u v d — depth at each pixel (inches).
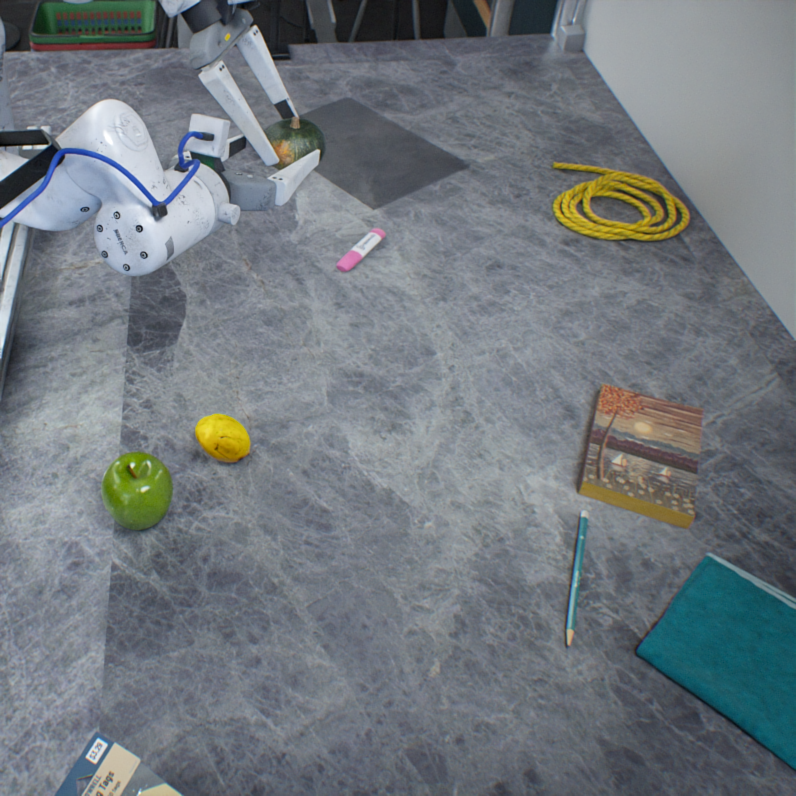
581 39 80.63
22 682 40.35
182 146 36.91
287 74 79.84
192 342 55.26
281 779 37.15
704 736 38.34
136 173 34.57
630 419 48.94
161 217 34.25
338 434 49.68
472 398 51.39
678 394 51.38
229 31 44.85
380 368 53.24
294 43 156.70
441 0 166.89
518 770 37.34
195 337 55.58
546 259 60.14
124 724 38.81
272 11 80.55
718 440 49.04
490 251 60.91
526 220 63.28
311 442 49.32
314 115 74.57
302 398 51.66
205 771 37.43
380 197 65.82
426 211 64.40
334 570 43.67
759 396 51.22
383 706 39.09
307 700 39.31
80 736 38.64
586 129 71.55
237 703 39.28
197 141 38.68
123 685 39.98
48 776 37.61
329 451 48.84
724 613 41.69
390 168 68.52
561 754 37.77
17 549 45.14
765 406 50.70
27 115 76.14
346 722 38.65
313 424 50.24
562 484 47.06
